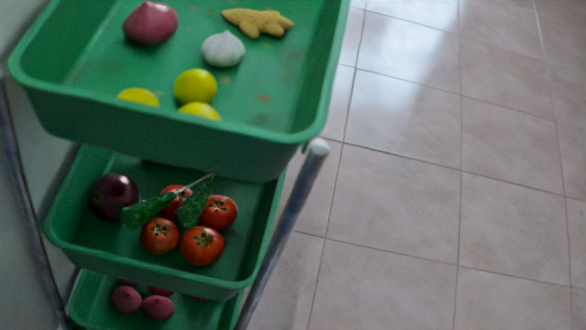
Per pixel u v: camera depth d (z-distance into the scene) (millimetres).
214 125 509
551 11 2243
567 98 1919
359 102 1711
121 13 713
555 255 1513
